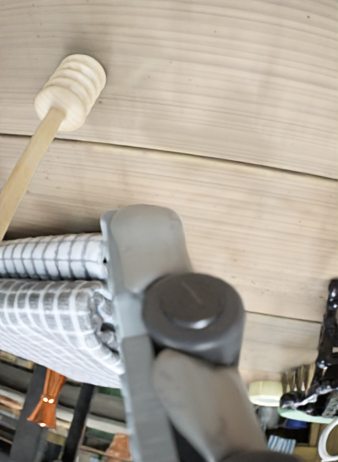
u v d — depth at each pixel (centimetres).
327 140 14.9
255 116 14.9
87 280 21.9
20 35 13.7
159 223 6.1
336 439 301.1
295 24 11.2
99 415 139.7
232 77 13.7
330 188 17.0
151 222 6.1
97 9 12.4
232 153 16.8
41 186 22.0
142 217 6.2
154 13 12.2
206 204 20.1
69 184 21.3
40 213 24.4
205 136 16.4
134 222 6.1
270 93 13.9
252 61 12.9
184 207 20.7
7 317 22.6
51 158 19.8
